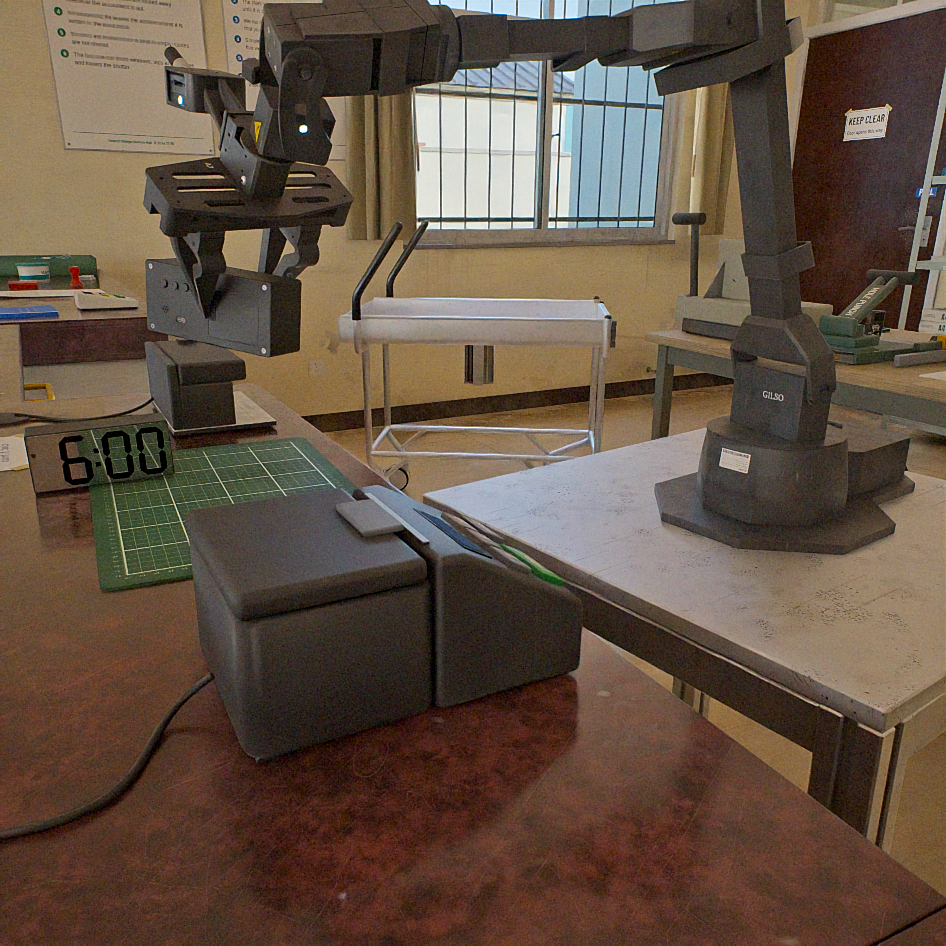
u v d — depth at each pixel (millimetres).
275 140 560
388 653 428
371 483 844
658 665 627
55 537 703
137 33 3511
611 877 349
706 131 4815
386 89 551
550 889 342
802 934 324
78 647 528
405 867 353
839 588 641
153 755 425
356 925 325
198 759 421
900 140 4470
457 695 456
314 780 406
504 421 4627
